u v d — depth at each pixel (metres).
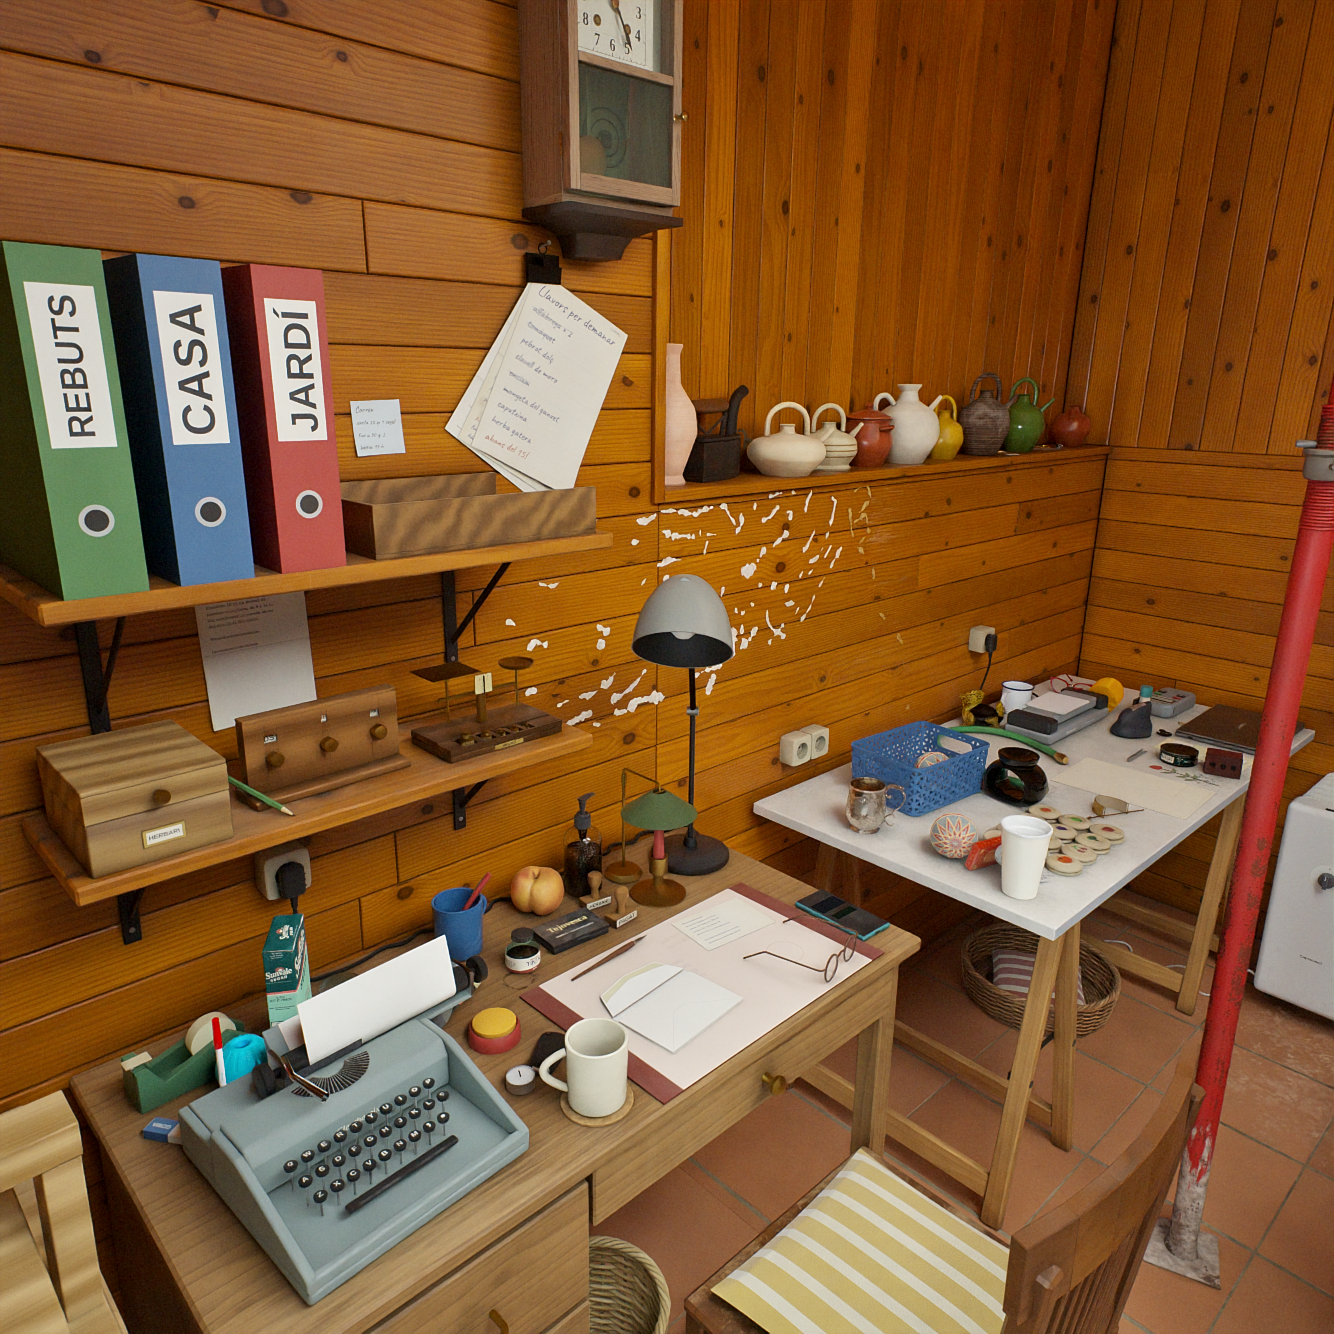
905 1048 2.553
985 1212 2.032
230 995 1.473
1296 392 2.745
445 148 1.425
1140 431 3.052
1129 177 2.951
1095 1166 2.190
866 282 2.390
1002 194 2.708
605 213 1.495
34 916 1.267
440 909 1.602
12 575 1.070
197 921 1.414
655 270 1.724
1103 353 3.090
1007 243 2.777
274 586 1.091
